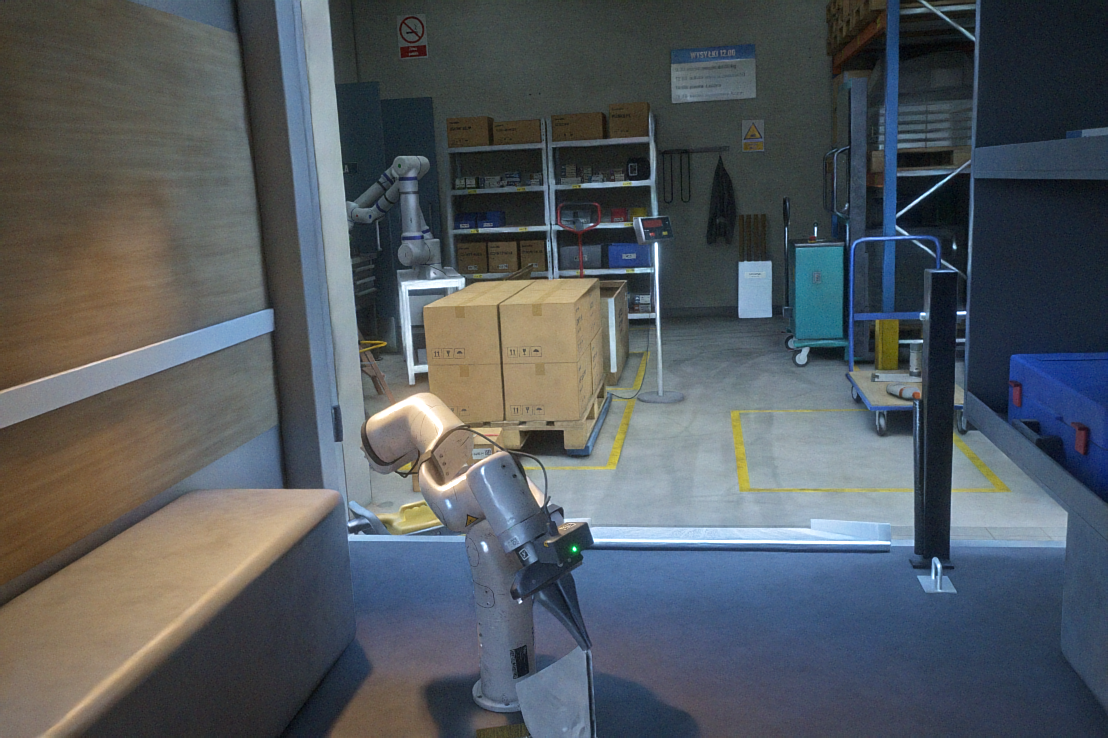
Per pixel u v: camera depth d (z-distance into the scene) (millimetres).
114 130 1653
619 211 9450
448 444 1550
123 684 1133
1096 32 1796
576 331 4804
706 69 9294
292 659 1572
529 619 1604
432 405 1623
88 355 1572
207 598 1348
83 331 1560
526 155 9724
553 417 4895
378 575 2187
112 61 1651
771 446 5034
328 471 2328
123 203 1674
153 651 1203
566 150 9654
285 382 2263
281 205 2180
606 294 7798
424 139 9658
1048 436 1573
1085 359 1736
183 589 1375
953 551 2158
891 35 6303
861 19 6827
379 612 1995
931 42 8064
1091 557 1513
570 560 1387
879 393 5274
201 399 1919
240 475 2090
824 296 6974
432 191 9753
